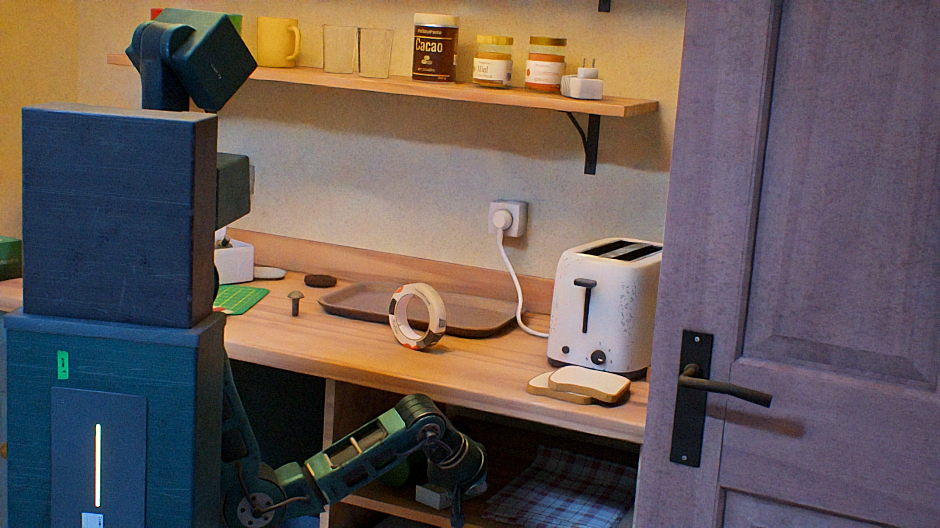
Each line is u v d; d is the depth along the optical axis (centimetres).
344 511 223.3
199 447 151.3
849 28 150.2
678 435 166.9
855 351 155.8
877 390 154.9
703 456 166.2
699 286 162.9
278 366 212.9
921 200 149.6
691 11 157.9
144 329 147.3
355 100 260.2
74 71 288.1
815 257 156.1
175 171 144.8
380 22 255.0
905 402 153.6
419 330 230.8
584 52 238.2
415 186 257.6
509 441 247.9
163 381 148.4
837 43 151.1
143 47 160.1
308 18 261.8
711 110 158.7
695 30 158.1
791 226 156.9
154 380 148.5
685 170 161.4
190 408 148.6
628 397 199.6
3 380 242.5
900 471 155.1
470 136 250.7
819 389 158.0
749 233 159.2
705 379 158.7
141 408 149.2
